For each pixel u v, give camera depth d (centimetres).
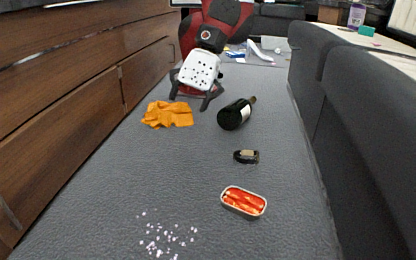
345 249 38.0
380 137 28.1
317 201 57.1
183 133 84.8
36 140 46.7
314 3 220.8
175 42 149.4
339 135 50.0
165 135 83.5
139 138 81.6
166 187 61.9
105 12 69.2
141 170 67.4
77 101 60.3
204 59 63.3
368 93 32.4
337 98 45.0
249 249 46.1
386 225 27.6
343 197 43.6
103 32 70.4
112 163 69.6
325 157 57.4
